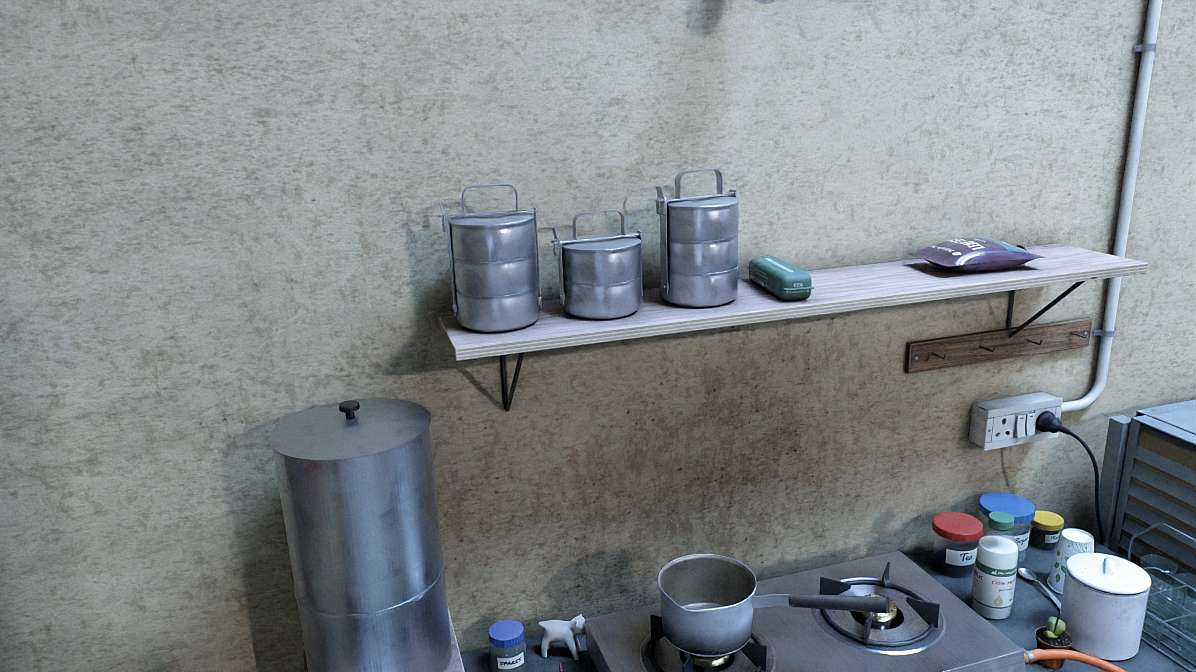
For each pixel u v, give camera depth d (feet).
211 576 4.467
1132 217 5.653
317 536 3.722
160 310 4.047
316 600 3.841
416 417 3.974
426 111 4.160
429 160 4.226
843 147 4.883
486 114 4.248
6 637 4.243
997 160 5.217
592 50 4.317
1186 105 5.534
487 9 4.117
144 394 4.127
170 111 3.837
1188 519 5.387
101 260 3.916
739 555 5.446
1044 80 5.162
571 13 4.238
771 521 5.448
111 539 4.265
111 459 4.163
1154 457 5.574
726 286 4.316
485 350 3.886
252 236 4.079
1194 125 5.598
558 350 4.701
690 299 4.304
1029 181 5.329
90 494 4.178
